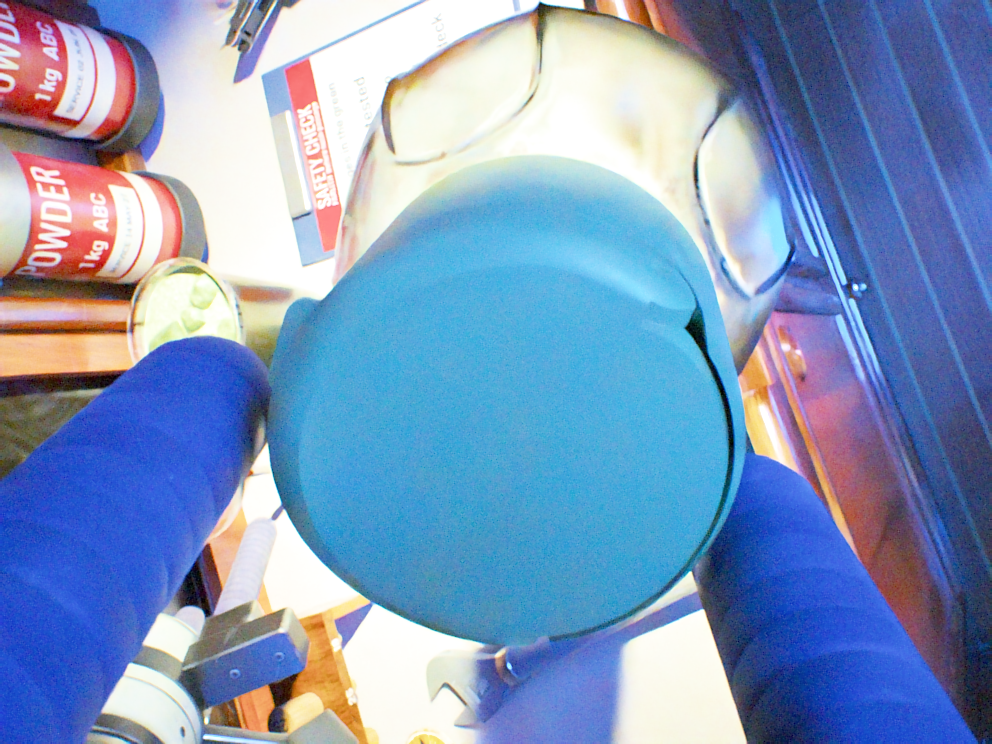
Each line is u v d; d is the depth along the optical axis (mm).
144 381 92
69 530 68
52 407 812
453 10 651
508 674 634
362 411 83
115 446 80
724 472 87
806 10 1397
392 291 80
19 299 638
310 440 85
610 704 627
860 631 79
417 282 80
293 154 712
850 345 1054
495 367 82
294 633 392
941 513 1236
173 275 633
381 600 95
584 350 81
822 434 697
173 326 627
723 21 1048
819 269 1003
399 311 80
